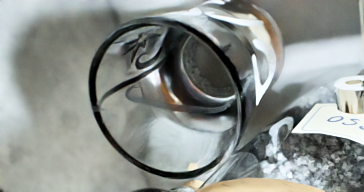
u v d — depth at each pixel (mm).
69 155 371
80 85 356
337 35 314
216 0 312
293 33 319
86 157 369
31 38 355
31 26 352
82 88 356
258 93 290
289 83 327
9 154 381
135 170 363
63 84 358
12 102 370
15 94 368
